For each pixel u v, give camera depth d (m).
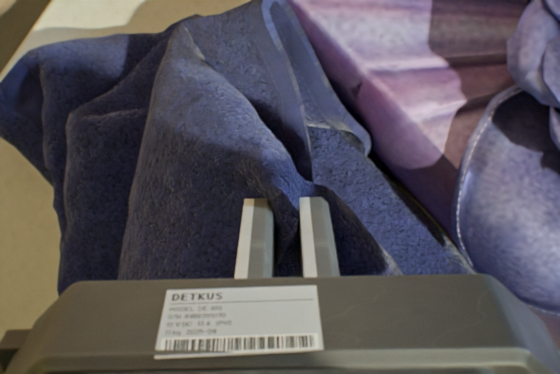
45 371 0.116
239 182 0.203
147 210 0.226
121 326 0.122
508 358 0.114
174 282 0.133
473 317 0.122
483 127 0.209
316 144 0.269
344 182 0.262
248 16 0.232
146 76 0.280
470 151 0.209
